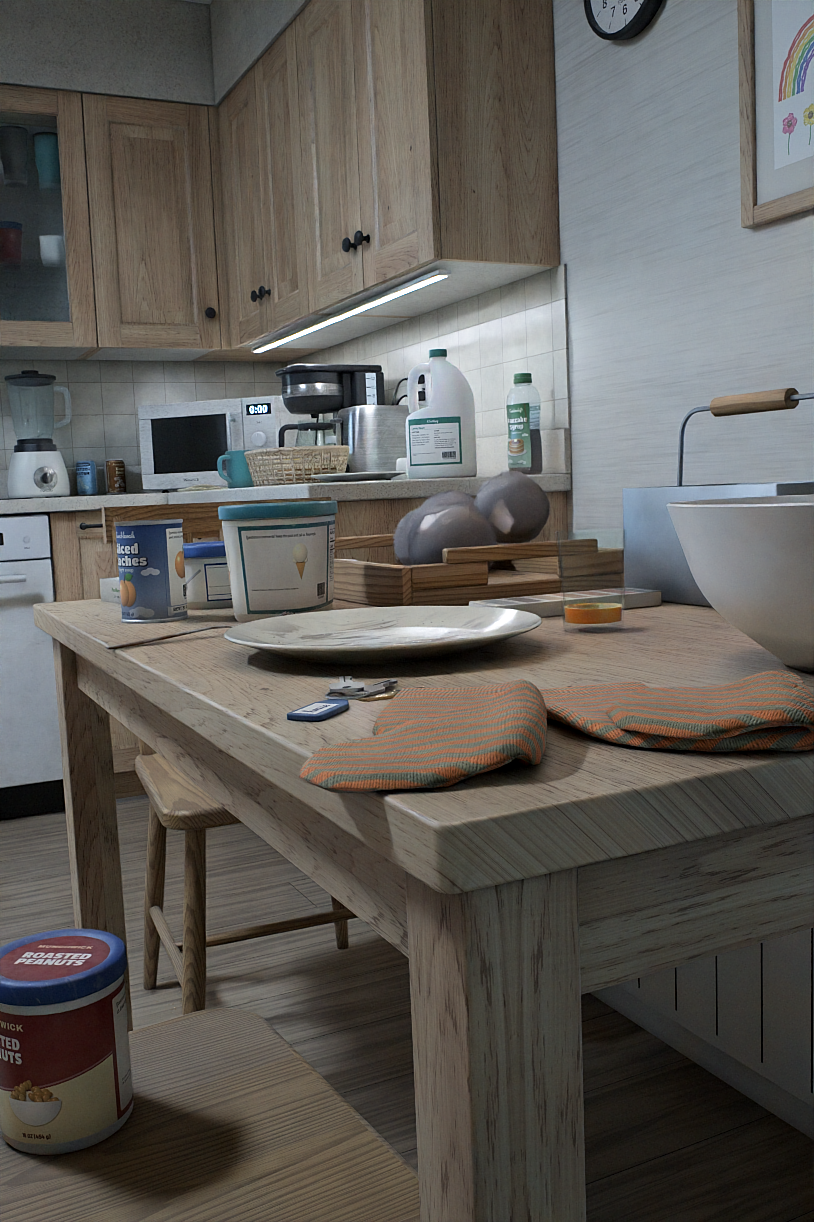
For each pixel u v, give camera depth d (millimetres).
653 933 543
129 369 3737
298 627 1002
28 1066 744
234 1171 728
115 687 1234
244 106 3276
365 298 2738
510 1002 485
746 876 567
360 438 2715
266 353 3718
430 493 2308
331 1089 826
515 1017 487
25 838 2980
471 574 1252
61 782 3231
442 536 1281
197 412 3418
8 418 3580
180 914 2388
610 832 477
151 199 3424
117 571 1942
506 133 2346
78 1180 724
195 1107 807
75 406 3669
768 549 677
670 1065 1684
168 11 3391
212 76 3466
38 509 3046
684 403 2107
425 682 770
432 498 1610
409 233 2391
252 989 2009
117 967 773
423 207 2316
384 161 2465
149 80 3383
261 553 1149
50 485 3396
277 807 751
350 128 2608
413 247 2372
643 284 2185
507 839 454
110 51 3326
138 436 3767
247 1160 739
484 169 2329
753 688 566
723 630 964
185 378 3822
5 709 3057
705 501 860
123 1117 782
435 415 2363
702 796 498
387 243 2501
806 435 1842
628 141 2188
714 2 1943
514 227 2371
